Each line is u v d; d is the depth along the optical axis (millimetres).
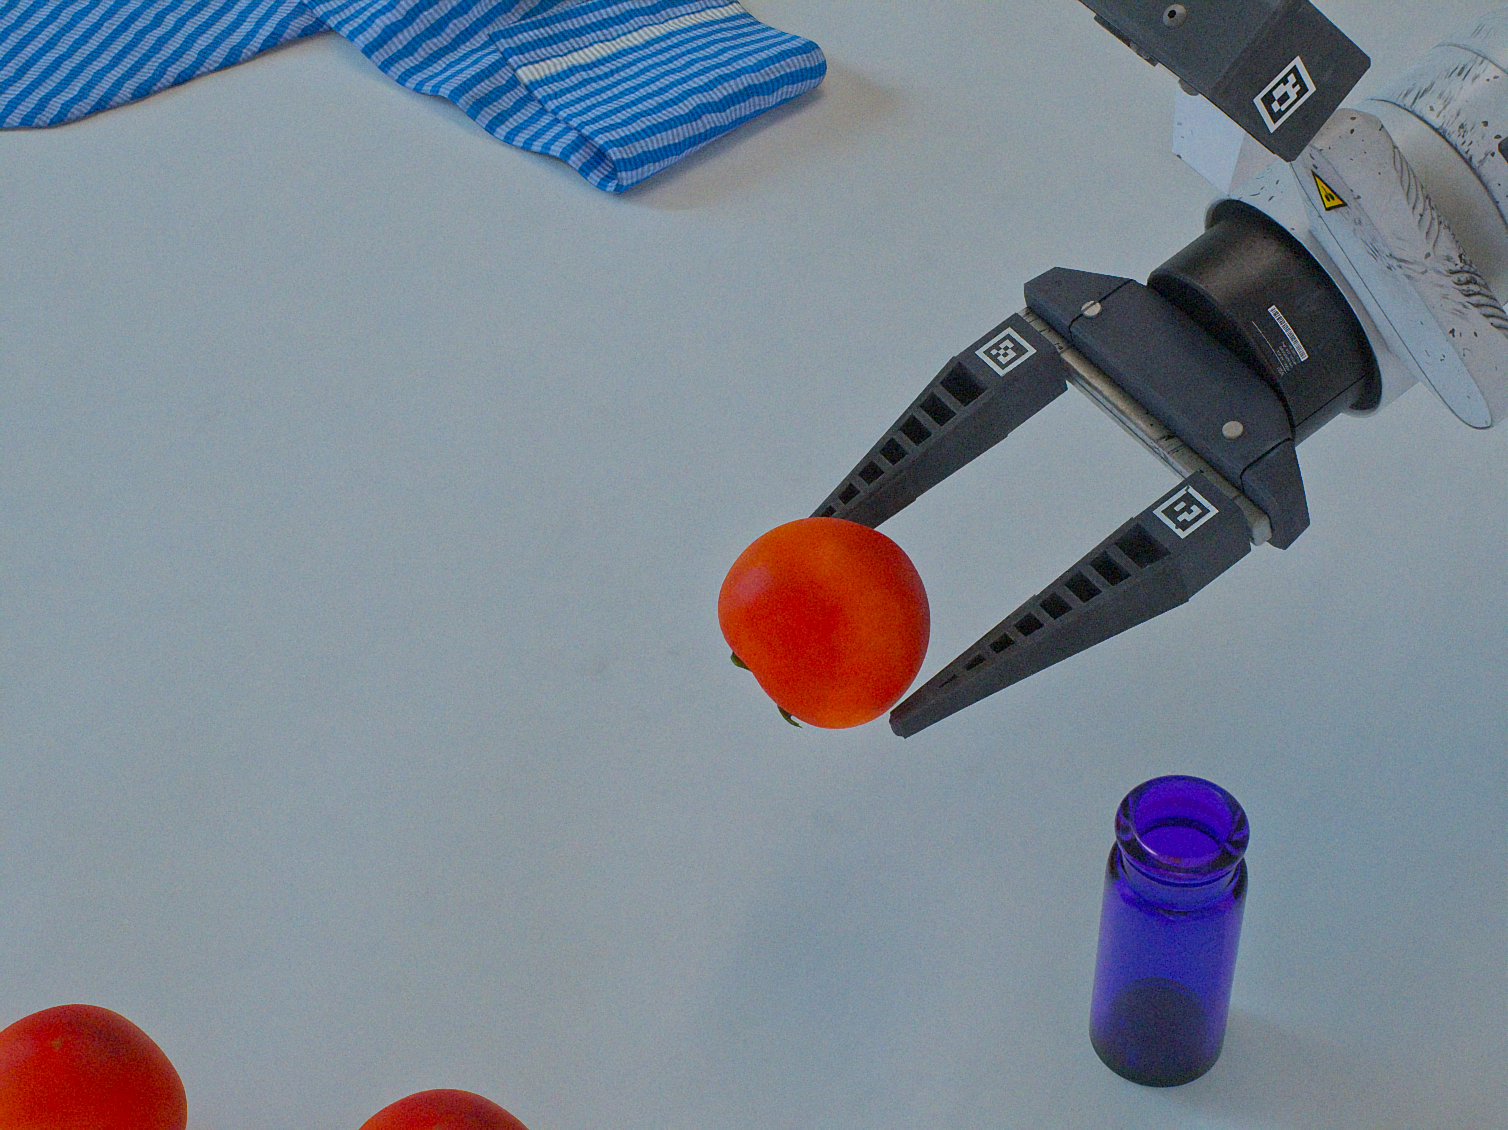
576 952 888
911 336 1073
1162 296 884
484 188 1131
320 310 1084
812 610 821
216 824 922
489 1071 860
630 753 941
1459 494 1016
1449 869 907
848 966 884
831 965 884
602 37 1180
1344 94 784
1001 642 842
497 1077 858
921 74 1177
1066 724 948
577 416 1046
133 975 884
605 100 1146
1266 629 975
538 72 1164
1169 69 768
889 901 900
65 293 1092
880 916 896
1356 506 1013
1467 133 865
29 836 920
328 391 1055
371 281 1095
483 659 968
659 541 1004
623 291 1090
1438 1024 869
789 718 838
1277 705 952
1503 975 881
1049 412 1045
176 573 995
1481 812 922
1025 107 1162
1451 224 858
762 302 1086
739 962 885
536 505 1016
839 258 1102
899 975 882
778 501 1016
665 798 928
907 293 1089
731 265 1100
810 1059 862
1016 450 1032
